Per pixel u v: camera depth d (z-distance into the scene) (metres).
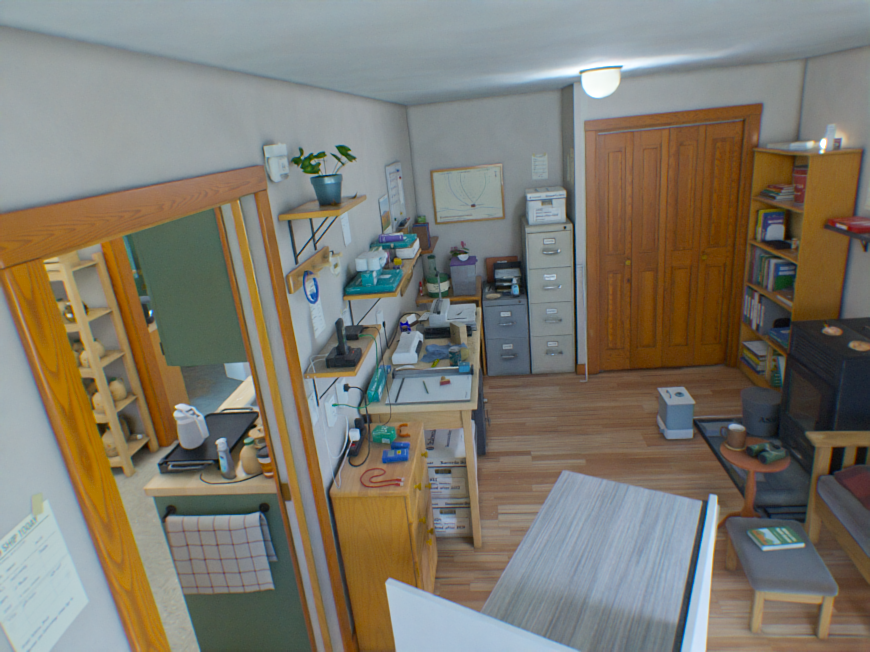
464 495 3.042
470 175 5.188
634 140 4.305
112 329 4.138
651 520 2.024
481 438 3.807
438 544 3.098
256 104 1.808
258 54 1.397
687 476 3.450
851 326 3.204
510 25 1.349
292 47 1.345
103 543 0.994
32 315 0.874
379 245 3.264
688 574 1.204
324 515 2.163
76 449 0.945
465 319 3.729
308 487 2.105
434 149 5.149
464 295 4.917
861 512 2.417
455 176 5.203
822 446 2.642
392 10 1.048
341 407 2.487
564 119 4.817
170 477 2.325
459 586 2.801
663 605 1.676
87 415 0.975
